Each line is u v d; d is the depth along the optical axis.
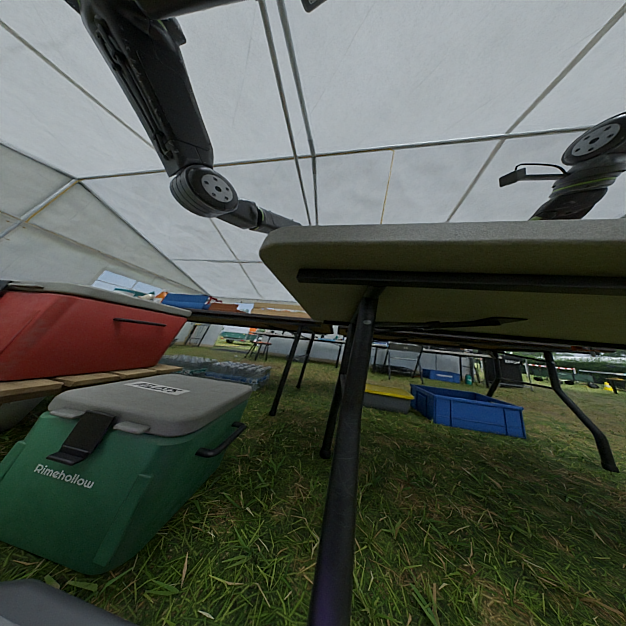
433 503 0.398
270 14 0.862
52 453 0.284
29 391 0.344
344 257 0.198
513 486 0.484
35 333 0.376
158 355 0.633
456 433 0.795
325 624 0.112
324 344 3.731
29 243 1.970
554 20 0.817
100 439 0.273
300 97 1.160
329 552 0.135
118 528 0.234
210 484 0.383
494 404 0.878
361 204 1.981
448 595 0.245
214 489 0.372
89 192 2.327
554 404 1.752
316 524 0.323
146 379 0.477
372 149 1.507
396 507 0.377
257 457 0.488
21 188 1.873
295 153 1.252
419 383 2.169
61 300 0.401
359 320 0.276
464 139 1.372
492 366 2.843
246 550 0.268
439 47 0.926
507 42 0.893
